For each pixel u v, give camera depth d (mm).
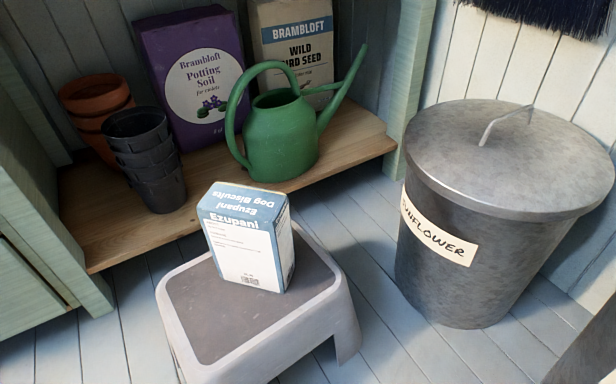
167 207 852
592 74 628
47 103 998
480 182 530
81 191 940
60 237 680
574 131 622
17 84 866
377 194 1115
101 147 922
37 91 971
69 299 761
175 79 914
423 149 600
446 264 653
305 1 980
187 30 876
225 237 543
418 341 765
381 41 1079
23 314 700
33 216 621
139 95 1113
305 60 1075
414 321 799
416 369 723
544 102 719
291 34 1008
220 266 605
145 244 797
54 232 660
